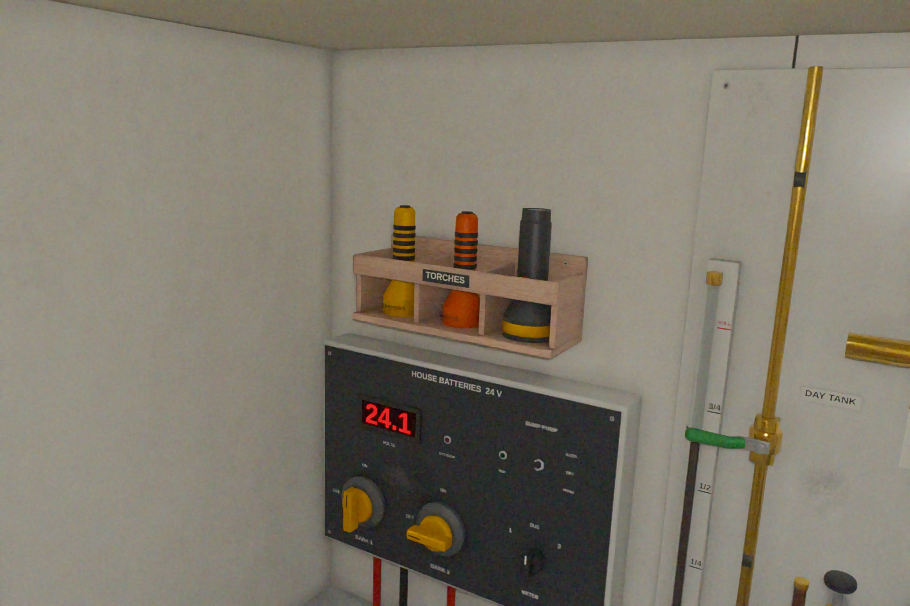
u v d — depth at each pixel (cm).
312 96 125.2
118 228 98.0
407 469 124.8
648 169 103.0
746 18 80.6
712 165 97.2
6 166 84.8
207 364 114.3
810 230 92.5
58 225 91.0
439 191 121.2
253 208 117.6
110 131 95.1
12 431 89.9
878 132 87.0
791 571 100.7
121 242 98.7
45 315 91.3
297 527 138.4
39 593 96.0
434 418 120.1
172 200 104.5
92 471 100.0
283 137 120.9
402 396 122.7
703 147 98.8
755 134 93.9
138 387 104.3
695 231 99.8
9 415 89.3
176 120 103.2
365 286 120.6
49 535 96.0
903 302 88.6
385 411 124.6
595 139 106.2
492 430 114.7
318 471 141.3
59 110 89.1
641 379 108.7
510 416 112.6
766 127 93.1
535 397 109.8
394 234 117.9
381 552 131.1
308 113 125.0
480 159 116.3
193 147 106.3
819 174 90.9
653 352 107.0
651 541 112.1
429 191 122.2
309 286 131.5
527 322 105.8
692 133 99.2
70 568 99.3
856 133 88.2
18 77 84.5
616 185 105.7
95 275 96.2
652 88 100.9
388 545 130.0
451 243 120.0
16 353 88.9
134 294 101.5
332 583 149.8
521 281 103.2
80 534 99.8
